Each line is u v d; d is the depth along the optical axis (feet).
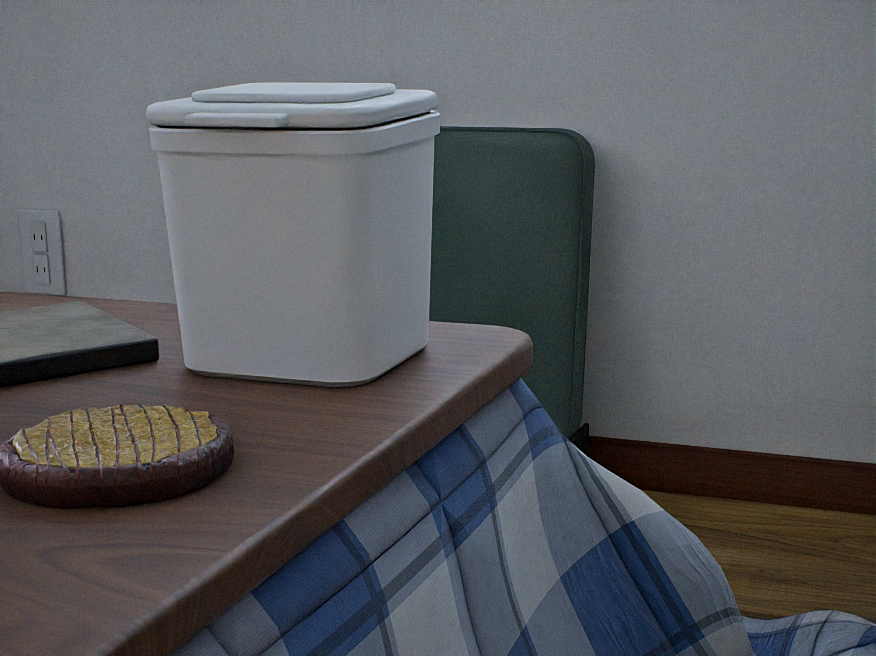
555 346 5.377
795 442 5.493
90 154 6.402
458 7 5.606
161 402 2.544
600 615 3.021
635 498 3.171
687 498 5.640
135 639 1.648
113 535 1.929
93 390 2.631
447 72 5.684
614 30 5.397
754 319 5.446
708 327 5.520
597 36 5.427
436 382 2.627
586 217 5.382
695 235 5.458
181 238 2.635
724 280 5.455
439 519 2.457
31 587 1.767
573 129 5.544
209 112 2.536
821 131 5.198
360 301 2.564
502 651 2.621
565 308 5.367
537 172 5.353
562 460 3.059
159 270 6.403
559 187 5.332
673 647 3.073
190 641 1.833
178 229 2.634
